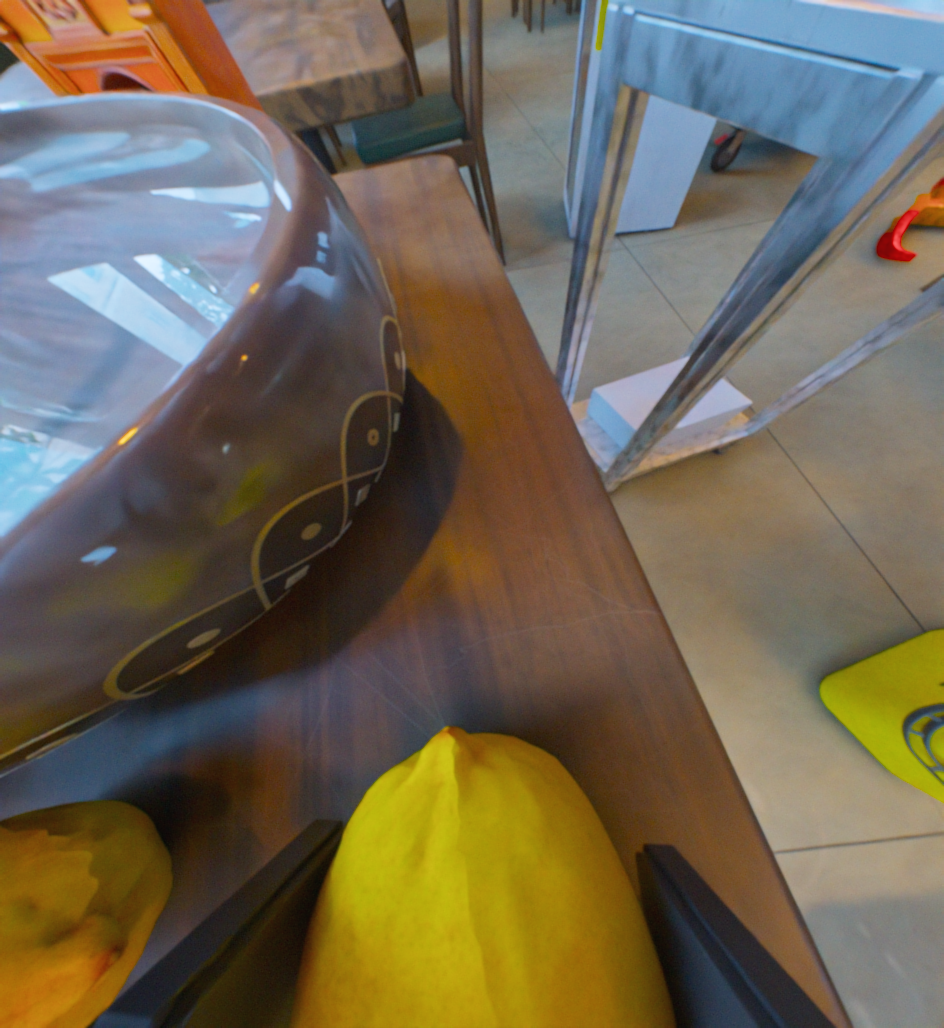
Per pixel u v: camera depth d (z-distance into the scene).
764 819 0.589
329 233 0.057
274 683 0.090
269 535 0.054
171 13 0.106
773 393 0.954
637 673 0.081
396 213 0.187
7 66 0.652
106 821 0.064
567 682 0.082
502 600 0.092
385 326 0.072
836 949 0.519
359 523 0.107
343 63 0.314
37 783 0.086
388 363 0.074
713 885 0.065
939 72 0.152
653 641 0.084
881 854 0.556
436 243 0.170
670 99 0.250
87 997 0.050
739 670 0.685
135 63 0.119
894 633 0.683
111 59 0.119
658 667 0.081
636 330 1.116
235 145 0.088
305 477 0.055
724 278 1.174
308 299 0.051
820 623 0.704
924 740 0.454
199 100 0.083
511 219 1.481
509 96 2.060
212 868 0.075
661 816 0.070
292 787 0.079
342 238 0.060
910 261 1.110
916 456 0.832
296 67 0.326
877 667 0.619
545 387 0.122
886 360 0.959
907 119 0.165
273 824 0.077
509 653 0.086
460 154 0.979
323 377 0.053
